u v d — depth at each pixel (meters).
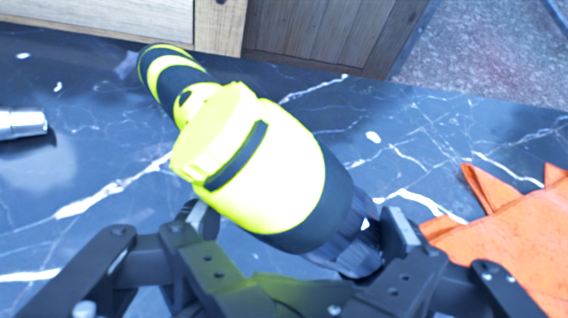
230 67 0.463
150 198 0.351
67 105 0.388
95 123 0.383
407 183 0.418
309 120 0.440
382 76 1.471
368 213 0.175
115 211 0.338
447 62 1.841
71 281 0.102
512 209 0.410
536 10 2.320
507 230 0.398
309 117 0.443
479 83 1.800
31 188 0.334
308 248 0.157
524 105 0.534
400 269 0.113
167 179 0.365
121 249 0.119
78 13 0.544
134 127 0.389
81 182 0.346
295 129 0.146
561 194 0.445
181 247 0.115
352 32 1.314
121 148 0.373
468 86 1.770
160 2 0.526
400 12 1.238
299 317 0.099
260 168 0.133
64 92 0.396
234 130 0.131
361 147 0.433
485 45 1.990
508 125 0.504
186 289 0.115
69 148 0.362
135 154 0.373
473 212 0.414
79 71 0.415
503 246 0.381
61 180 0.343
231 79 0.452
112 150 0.370
